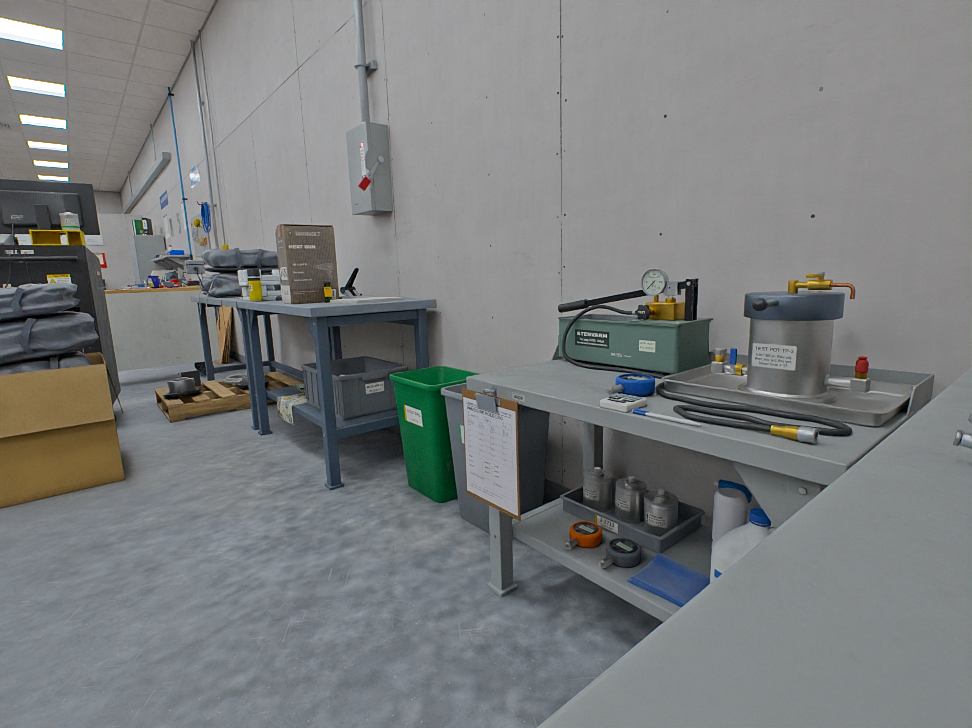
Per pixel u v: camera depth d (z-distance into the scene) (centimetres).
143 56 580.6
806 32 117.3
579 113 170.0
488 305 221.4
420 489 219.9
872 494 25.8
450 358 250.0
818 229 120.8
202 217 610.5
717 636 16.2
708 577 119.7
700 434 89.3
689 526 141.1
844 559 20.2
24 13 481.7
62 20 496.5
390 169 269.9
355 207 280.1
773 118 125.0
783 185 125.3
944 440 33.1
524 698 112.9
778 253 128.3
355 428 232.6
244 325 311.0
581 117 169.6
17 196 314.2
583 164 171.5
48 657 129.8
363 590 153.5
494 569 150.5
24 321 221.7
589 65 164.3
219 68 493.7
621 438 174.8
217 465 261.7
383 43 258.4
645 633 131.8
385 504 211.0
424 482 215.8
